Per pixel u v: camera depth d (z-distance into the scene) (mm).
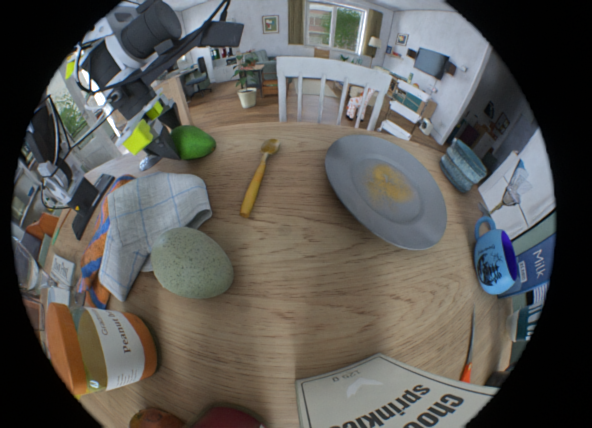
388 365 71
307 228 163
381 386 51
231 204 178
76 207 142
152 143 134
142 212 143
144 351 74
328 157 185
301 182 192
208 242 112
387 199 174
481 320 79
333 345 108
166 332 108
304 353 106
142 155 255
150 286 130
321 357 103
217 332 114
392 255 145
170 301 124
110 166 263
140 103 99
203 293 97
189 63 2459
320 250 151
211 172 206
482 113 945
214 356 102
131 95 83
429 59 1018
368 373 72
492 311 76
